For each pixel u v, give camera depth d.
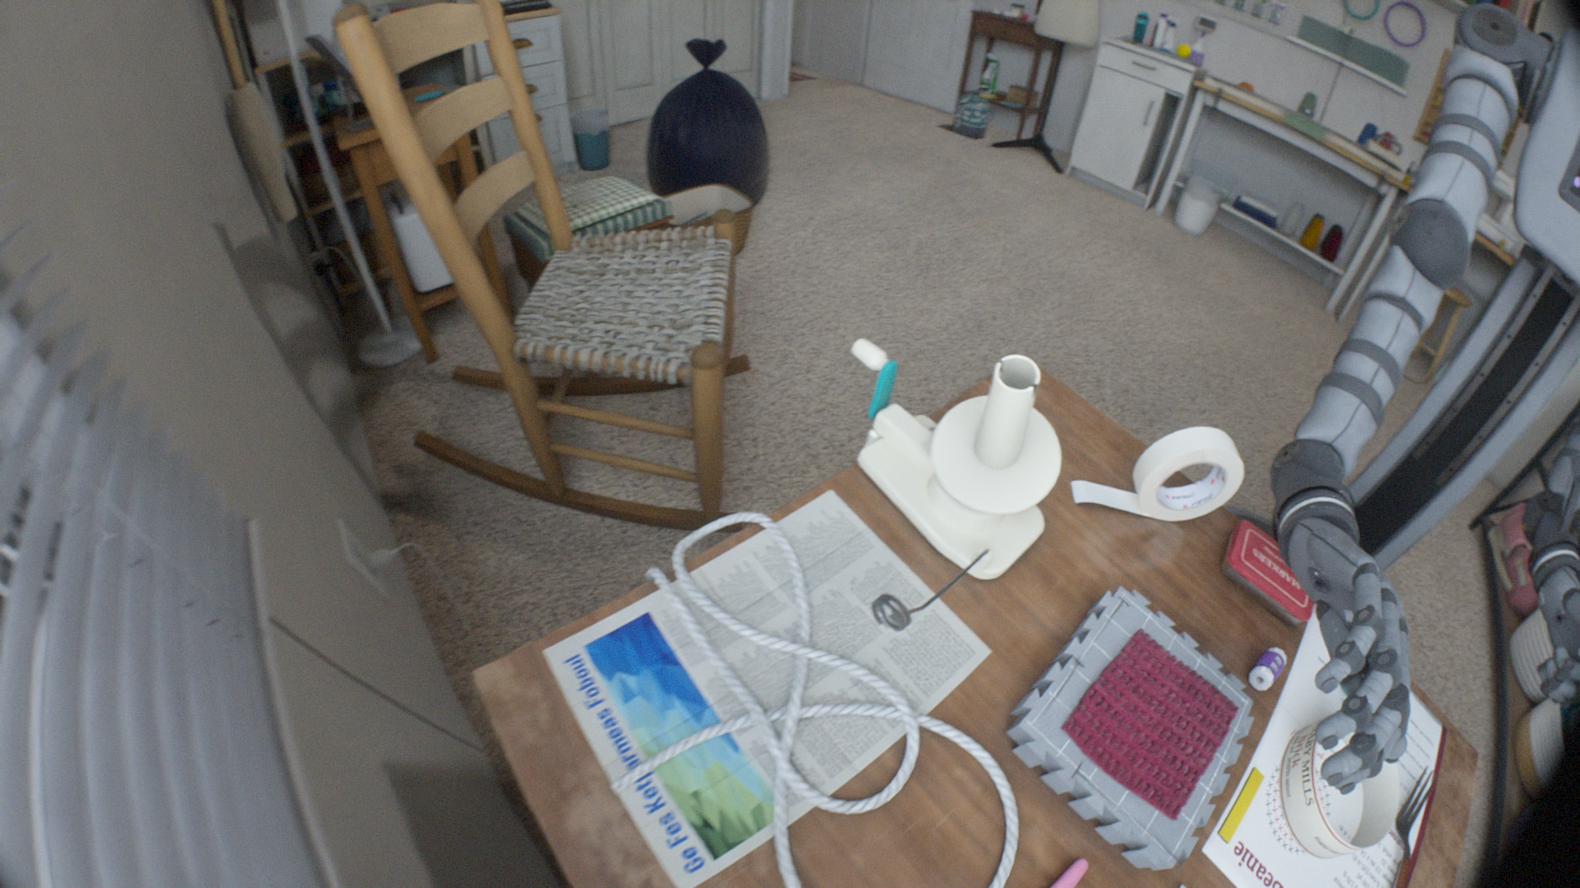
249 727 0.182
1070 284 1.682
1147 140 2.122
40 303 0.154
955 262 1.751
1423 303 0.228
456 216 0.602
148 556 0.164
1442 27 0.904
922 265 1.724
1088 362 1.356
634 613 0.328
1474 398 0.292
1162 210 2.268
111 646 0.112
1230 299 1.700
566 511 0.985
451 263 0.617
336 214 1.395
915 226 1.941
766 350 1.359
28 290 0.144
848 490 0.407
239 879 0.104
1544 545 0.147
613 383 1.205
